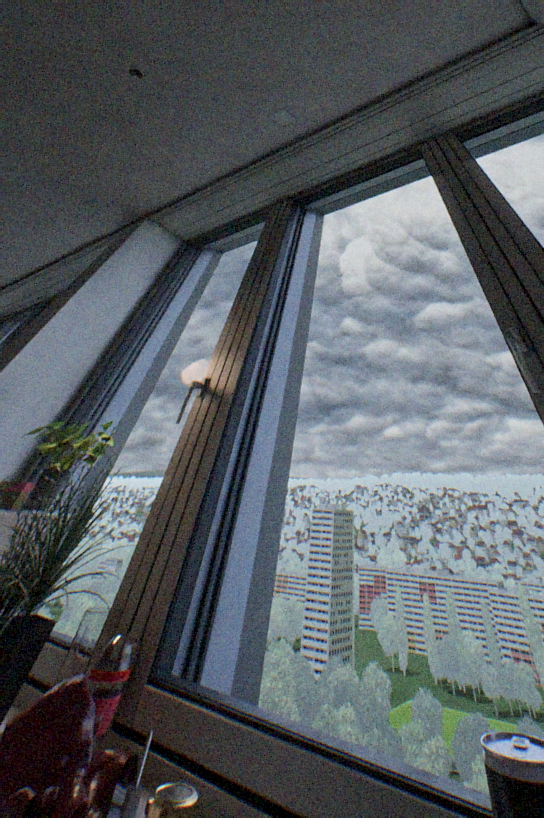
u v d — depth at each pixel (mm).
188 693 596
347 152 1932
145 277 2218
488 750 303
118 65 1648
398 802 415
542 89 1601
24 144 2046
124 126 1915
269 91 1715
